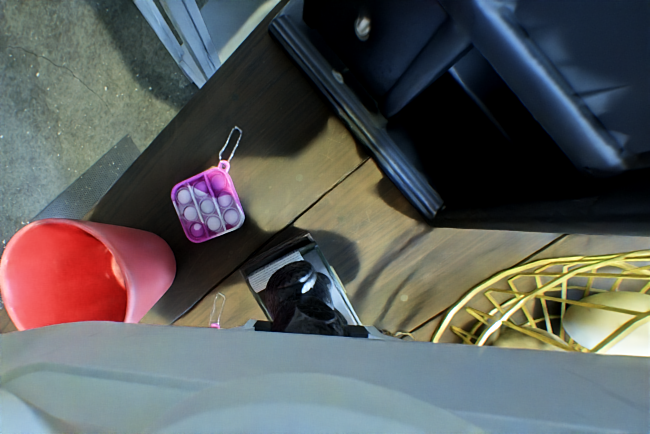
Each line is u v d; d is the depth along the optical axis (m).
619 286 0.191
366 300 0.223
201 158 0.228
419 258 0.211
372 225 0.213
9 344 0.064
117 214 0.250
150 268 0.181
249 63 0.209
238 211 0.221
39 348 0.066
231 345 0.068
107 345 0.069
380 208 0.210
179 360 0.058
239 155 0.222
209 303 0.248
